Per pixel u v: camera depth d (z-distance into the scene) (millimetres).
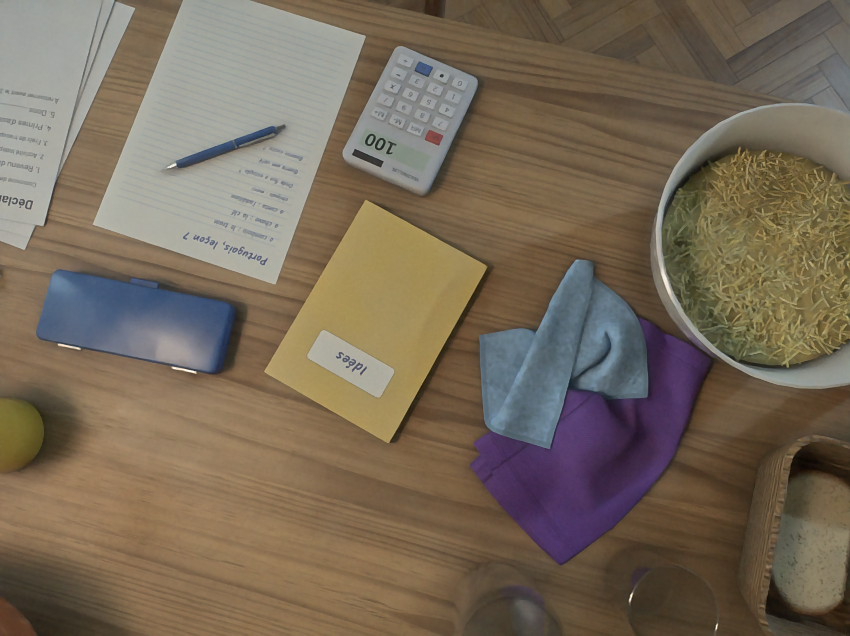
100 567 628
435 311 647
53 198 676
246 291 662
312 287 662
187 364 629
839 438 639
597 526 625
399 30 697
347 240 657
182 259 666
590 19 1499
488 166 677
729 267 606
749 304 596
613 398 640
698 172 617
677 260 600
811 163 618
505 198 673
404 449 641
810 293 592
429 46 694
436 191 674
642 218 669
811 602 590
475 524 631
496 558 627
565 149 679
